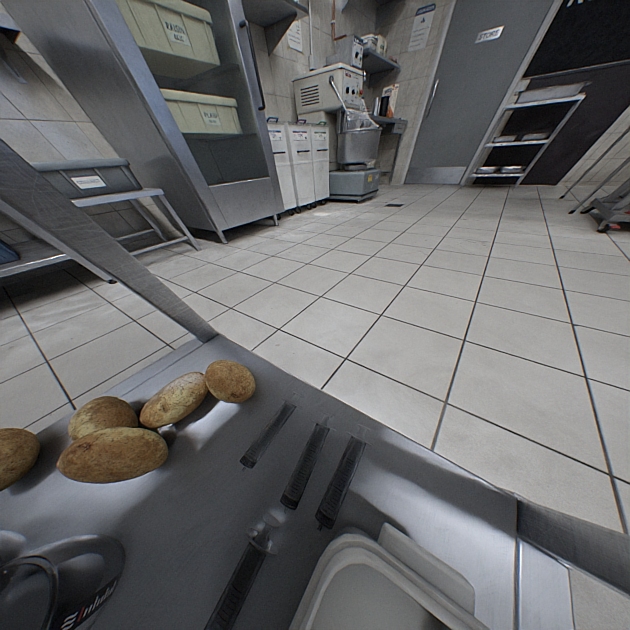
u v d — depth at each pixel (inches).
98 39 27.33
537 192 89.05
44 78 36.80
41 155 40.50
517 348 23.45
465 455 15.73
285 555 7.19
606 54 69.06
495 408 18.35
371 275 39.00
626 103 74.03
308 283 38.00
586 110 79.01
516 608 6.15
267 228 68.73
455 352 23.53
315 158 73.19
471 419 17.75
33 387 23.05
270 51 60.54
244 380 11.07
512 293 31.88
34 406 21.15
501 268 38.25
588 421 17.09
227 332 28.50
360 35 82.70
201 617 6.31
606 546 5.28
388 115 93.44
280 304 33.13
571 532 6.05
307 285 37.44
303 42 67.40
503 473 14.75
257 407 11.50
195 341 16.04
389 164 126.13
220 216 49.92
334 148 85.31
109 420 9.49
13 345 28.94
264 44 59.49
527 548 7.00
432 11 79.22
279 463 9.35
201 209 47.63
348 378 21.63
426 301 31.50
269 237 60.95
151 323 31.12
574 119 81.86
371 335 26.44
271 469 9.19
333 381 21.45
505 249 44.78
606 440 15.96
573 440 16.09
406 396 19.70
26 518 8.35
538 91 73.14
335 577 6.69
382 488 8.45
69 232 7.48
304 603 4.76
